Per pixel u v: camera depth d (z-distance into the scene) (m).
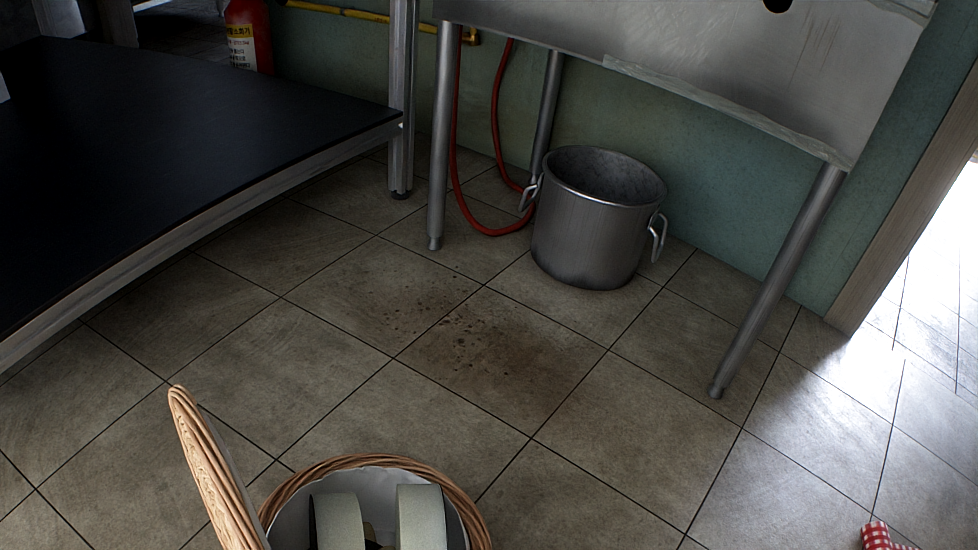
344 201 1.343
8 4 1.547
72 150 1.038
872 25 0.501
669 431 1.029
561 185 1.045
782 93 0.632
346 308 1.132
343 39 1.463
